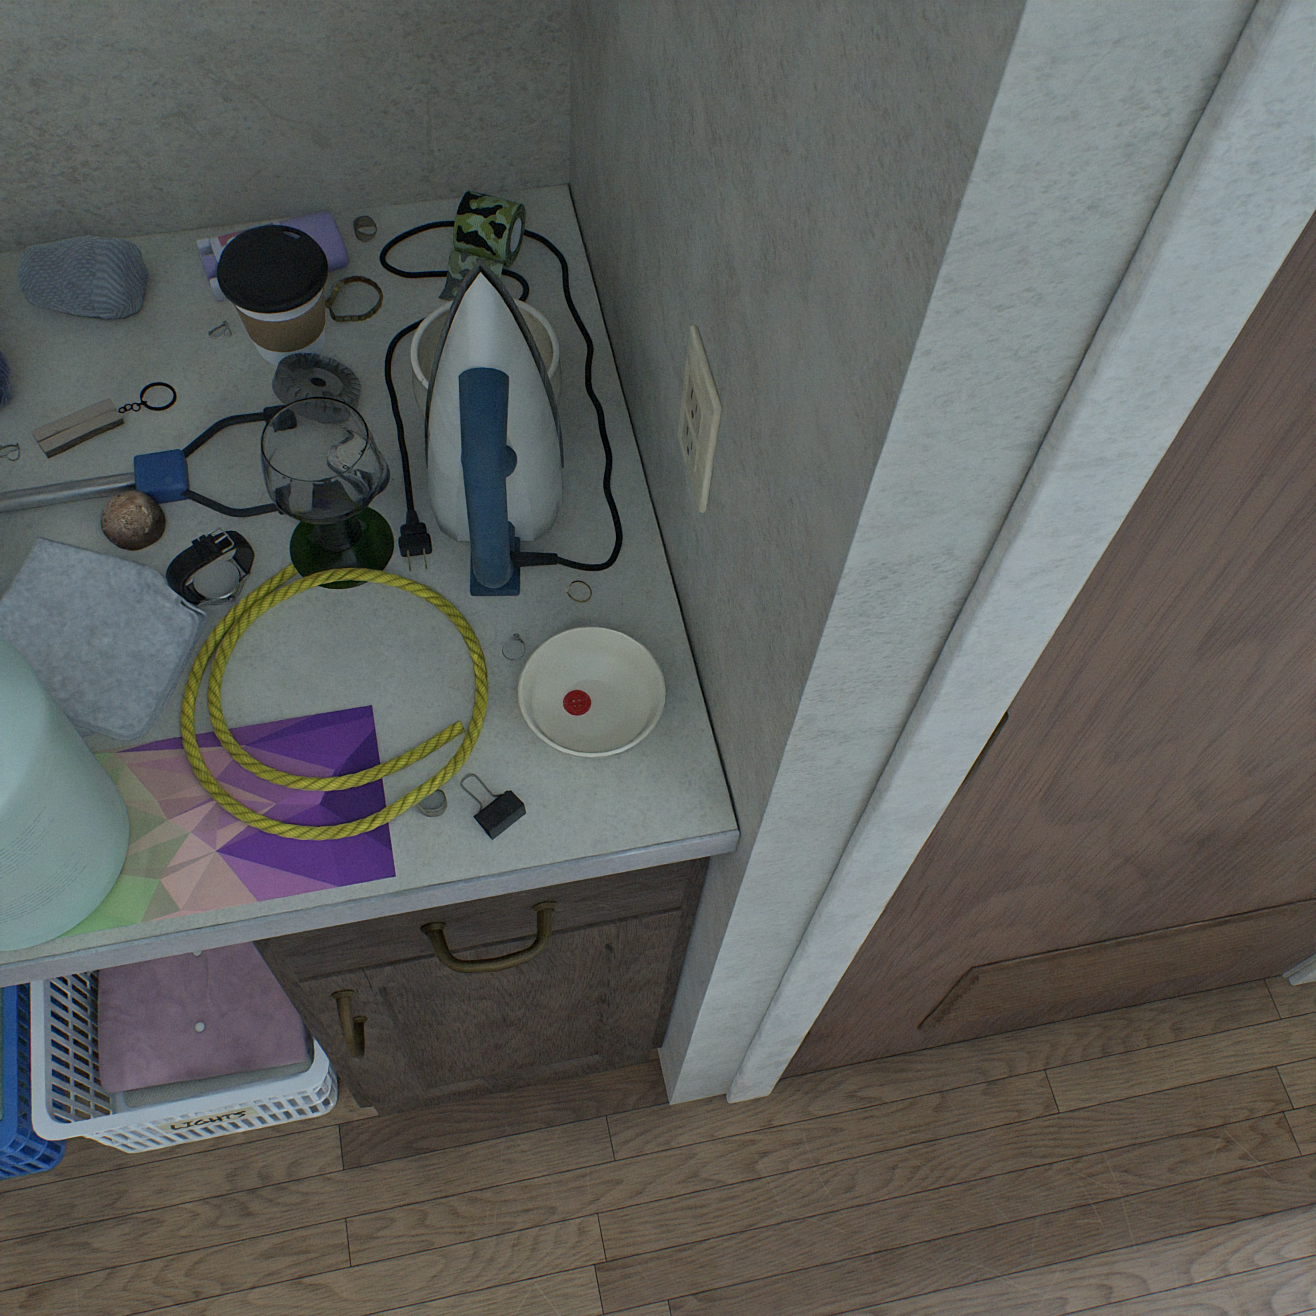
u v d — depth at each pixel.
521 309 1.171
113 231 1.280
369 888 0.999
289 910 0.989
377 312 1.254
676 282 0.940
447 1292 1.697
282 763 1.039
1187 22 0.424
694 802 1.039
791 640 0.795
